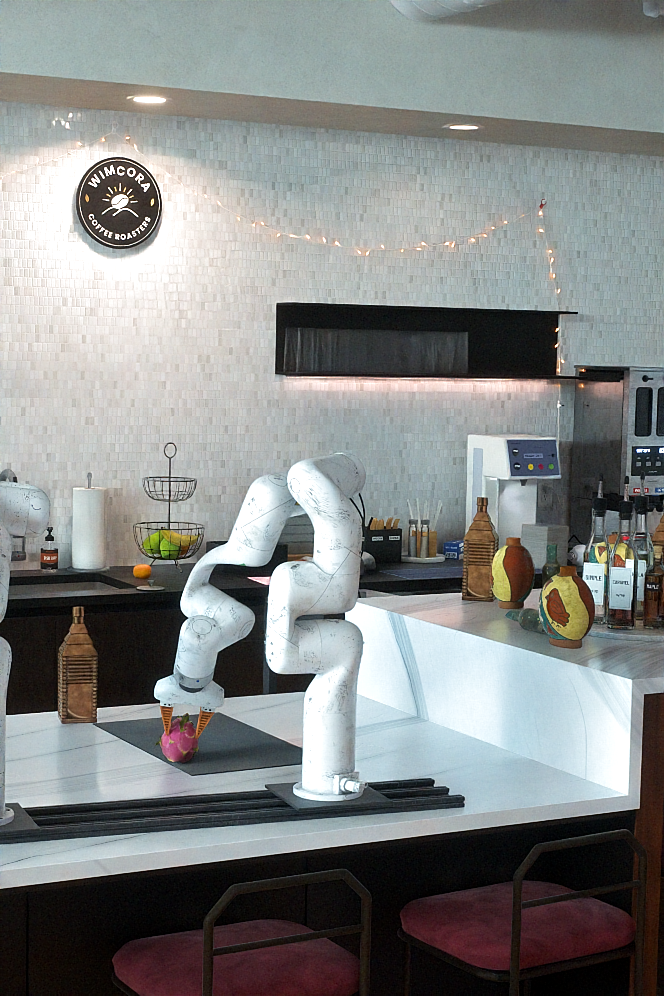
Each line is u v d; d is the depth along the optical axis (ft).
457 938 10.859
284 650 10.502
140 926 10.893
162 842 9.996
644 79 21.834
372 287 22.867
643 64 21.808
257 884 9.746
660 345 25.061
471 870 11.984
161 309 21.560
